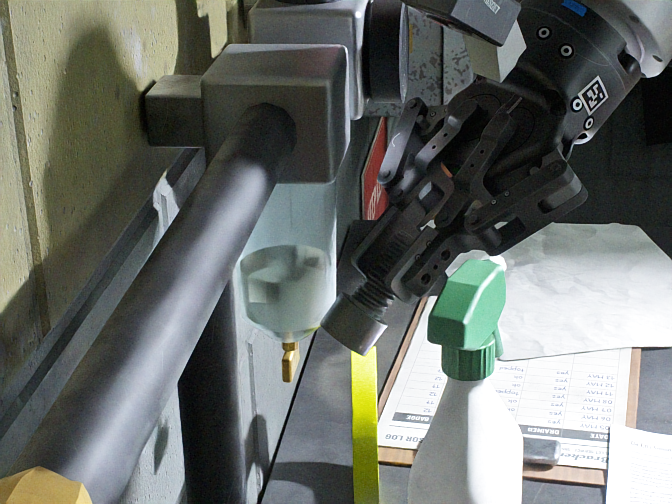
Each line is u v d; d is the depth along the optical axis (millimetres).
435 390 1206
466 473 870
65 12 588
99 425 393
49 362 581
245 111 675
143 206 732
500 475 896
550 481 1073
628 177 3014
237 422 570
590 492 1058
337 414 1182
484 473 876
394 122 2162
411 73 1555
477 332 852
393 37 795
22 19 537
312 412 1186
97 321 641
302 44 731
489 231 657
